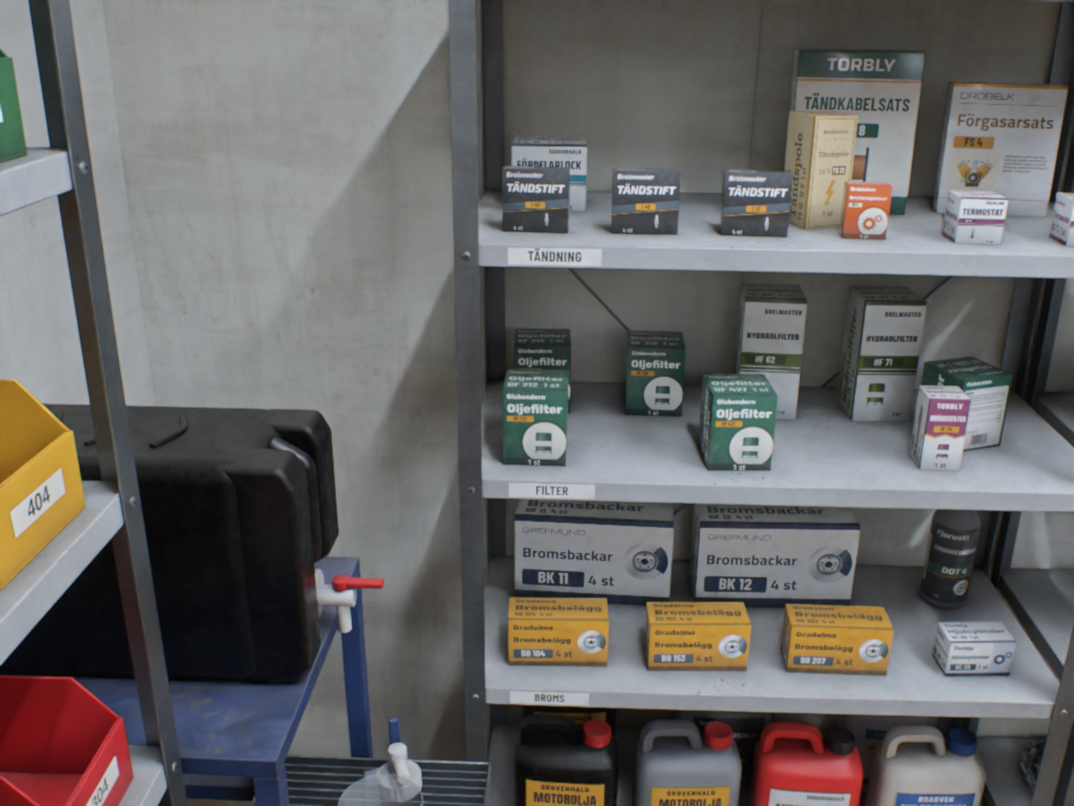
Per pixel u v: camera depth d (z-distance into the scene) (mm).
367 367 2013
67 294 1697
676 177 1486
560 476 1596
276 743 1193
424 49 1795
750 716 2045
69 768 1081
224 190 1899
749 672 1768
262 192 1898
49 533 899
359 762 1694
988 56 1760
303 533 1234
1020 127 1634
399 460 2083
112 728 1042
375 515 2130
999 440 1710
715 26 1762
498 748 2211
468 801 1623
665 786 1861
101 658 1282
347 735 2337
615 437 1739
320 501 1339
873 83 1608
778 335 1763
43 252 1617
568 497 1589
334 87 1825
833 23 1752
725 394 1577
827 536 1899
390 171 1874
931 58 1765
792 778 1851
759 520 1908
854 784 1850
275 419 1320
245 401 2050
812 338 1955
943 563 1925
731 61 1782
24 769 1082
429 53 1797
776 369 1785
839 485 1574
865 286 1824
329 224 1914
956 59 1764
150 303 1984
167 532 1213
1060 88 1606
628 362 1794
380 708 2306
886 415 1809
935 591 1951
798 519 1912
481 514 1602
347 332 1989
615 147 1843
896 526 2090
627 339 1827
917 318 1745
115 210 1865
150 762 1109
